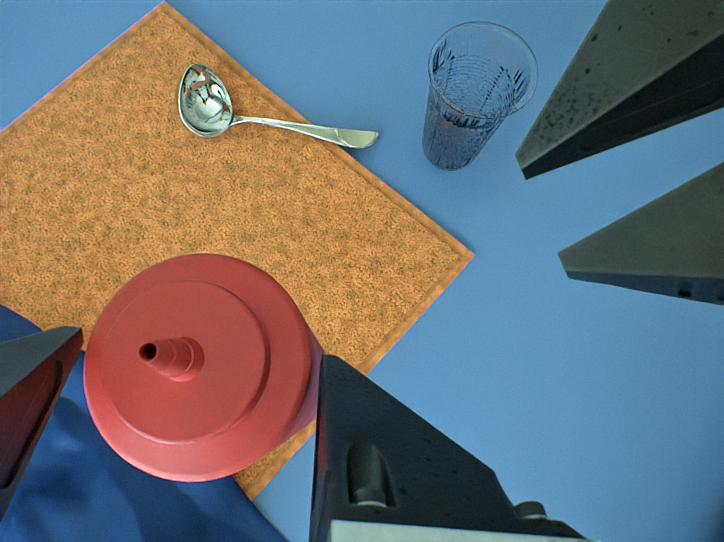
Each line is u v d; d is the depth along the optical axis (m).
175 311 0.126
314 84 0.509
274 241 0.464
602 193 0.492
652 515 0.423
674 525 0.422
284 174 0.480
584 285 0.469
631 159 0.502
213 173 0.478
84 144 0.480
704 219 0.090
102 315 0.137
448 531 0.083
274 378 0.133
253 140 0.487
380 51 0.521
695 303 0.469
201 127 0.479
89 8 0.520
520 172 0.494
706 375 0.453
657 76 0.099
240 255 0.460
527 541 0.084
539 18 0.538
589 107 0.107
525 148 0.116
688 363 0.455
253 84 0.502
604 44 0.107
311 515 0.116
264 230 0.466
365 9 0.533
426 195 0.485
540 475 0.427
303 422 0.180
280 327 0.136
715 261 0.088
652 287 0.101
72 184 0.470
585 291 0.468
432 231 0.472
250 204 0.472
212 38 0.517
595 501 0.424
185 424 0.120
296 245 0.464
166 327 0.125
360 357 0.442
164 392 0.122
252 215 0.469
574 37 0.534
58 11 0.518
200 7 0.526
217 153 0.483
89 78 0.497
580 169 0.498
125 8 0.522
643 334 0.460
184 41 0.511
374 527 0.082
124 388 0.122
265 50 0.516
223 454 0.129
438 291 0.459
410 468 0.100
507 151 0.499
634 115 0.109
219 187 0.475
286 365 0.134
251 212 0.470
